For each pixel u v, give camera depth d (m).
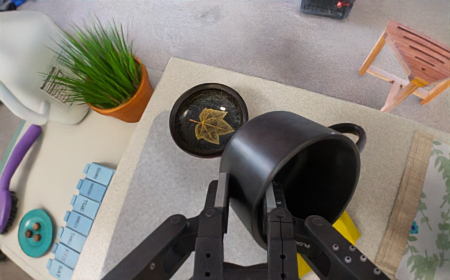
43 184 0.430
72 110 0.425
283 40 1.432
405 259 0.234
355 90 1.277
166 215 0.284
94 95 0.344
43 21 0.326
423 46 0.902
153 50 1.532
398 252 0.239
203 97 0.299
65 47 0.373
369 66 1.194
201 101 0.301
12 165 0.412
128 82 0.367
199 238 0.109
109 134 0.444
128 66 0.375
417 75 0.857
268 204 0.135
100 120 0.456
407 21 1.377
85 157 0.436
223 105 0.299
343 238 0.109
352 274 0.093
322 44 1.392
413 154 0.269
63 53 0.371
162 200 0.290
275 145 0.149
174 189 0.292
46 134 0.464
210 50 1.474
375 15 1.416
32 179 0.436
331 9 1.370
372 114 0.292
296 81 1.336
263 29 1.476
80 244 0.359
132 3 1.706
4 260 1.202
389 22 0.945
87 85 0.329
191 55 1.480
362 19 1.417
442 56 0.868
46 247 0.384
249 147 0.163
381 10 1.424
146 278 0.103
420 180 0.258
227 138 0.287
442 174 0.255
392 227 0.249
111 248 0.279
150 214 0.286
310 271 0.248
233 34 1.491
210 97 0.300
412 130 0.280
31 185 0.433
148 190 0.296
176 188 0.292
